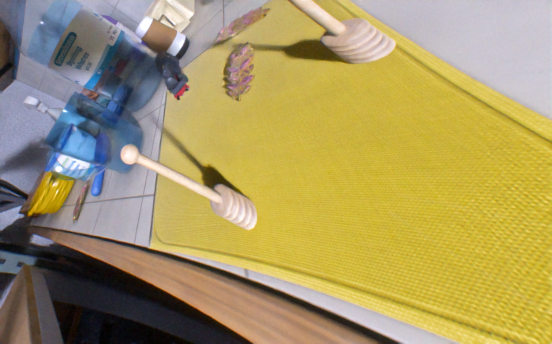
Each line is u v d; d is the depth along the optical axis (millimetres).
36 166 1106
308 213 132
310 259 125
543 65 109
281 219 141
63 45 386
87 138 554
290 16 223
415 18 145
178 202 222
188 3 511
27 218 1004
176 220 214
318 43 181
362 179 123
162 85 430
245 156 181
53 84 1180
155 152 316
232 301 146
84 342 952
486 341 92
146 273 217
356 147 130
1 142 1083
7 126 1127
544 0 119
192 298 168
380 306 106
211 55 317
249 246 150
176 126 299
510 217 96
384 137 124
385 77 137
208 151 220
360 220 117
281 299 129
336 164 133
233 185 178
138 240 252
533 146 100
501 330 91
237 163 184
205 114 255
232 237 161
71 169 518
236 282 149
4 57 1028
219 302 152
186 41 411
